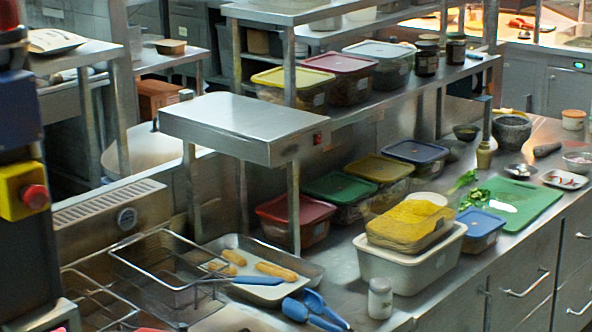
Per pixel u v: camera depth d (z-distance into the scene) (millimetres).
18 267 1355
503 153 3279
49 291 1414
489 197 2842
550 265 2881
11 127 1224
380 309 2075
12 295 1359
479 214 2579
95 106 4690
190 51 4950
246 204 2551
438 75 2838
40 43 2060
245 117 2100
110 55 2171
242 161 2491
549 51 4766
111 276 2150
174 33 7125
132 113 4592
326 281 2282
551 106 4914
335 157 2951
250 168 2620
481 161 3110
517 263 2651
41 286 1399
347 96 2500
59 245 2000
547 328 3012
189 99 2259
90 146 2408
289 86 2243
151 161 2676
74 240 2031
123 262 2025
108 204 2114
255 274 2318
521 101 5090
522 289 2737
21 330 1335
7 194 1252
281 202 2646
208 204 2469
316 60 2604
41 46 2048
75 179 5092
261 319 2078
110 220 2103
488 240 2480
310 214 2554
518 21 5210
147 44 5163
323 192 2713
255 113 2130
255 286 2256
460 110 3561
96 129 4755
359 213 2715
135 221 2147
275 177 2724
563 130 3522
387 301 2070
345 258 2480
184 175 2409
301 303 2175
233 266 2367
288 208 2393
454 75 2859
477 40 5070
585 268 3178
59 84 4232
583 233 3065
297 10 2229
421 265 2277
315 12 2220
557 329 3099
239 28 6621
